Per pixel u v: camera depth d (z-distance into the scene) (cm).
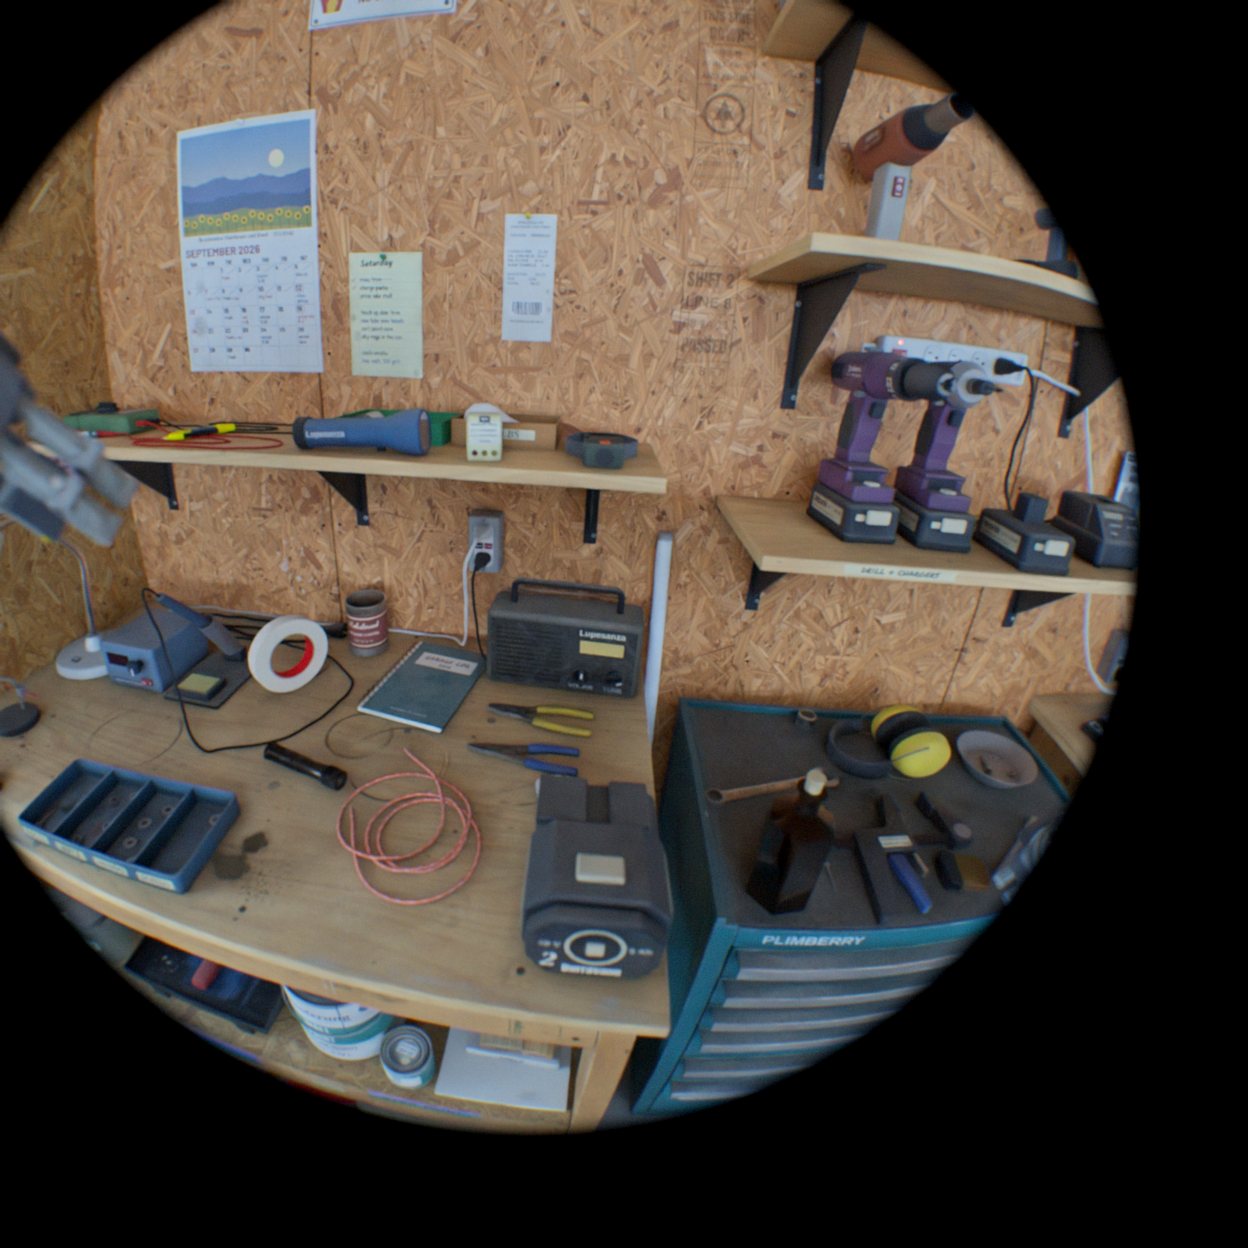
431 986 44.6
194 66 76.1
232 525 104.2
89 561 96.3
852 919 56.9
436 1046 69.6
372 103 75.9
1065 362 72.8
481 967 46.7
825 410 81.8
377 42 72.6
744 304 78.6
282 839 59.1
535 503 93.7
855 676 95.9
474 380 88.2
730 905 60.0
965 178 67.2
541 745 75.5
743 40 66.2
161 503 105.1
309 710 82.0
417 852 58.6
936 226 70.4
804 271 64.6
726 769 82.4
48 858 50.3
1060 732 81.4
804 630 94.4
